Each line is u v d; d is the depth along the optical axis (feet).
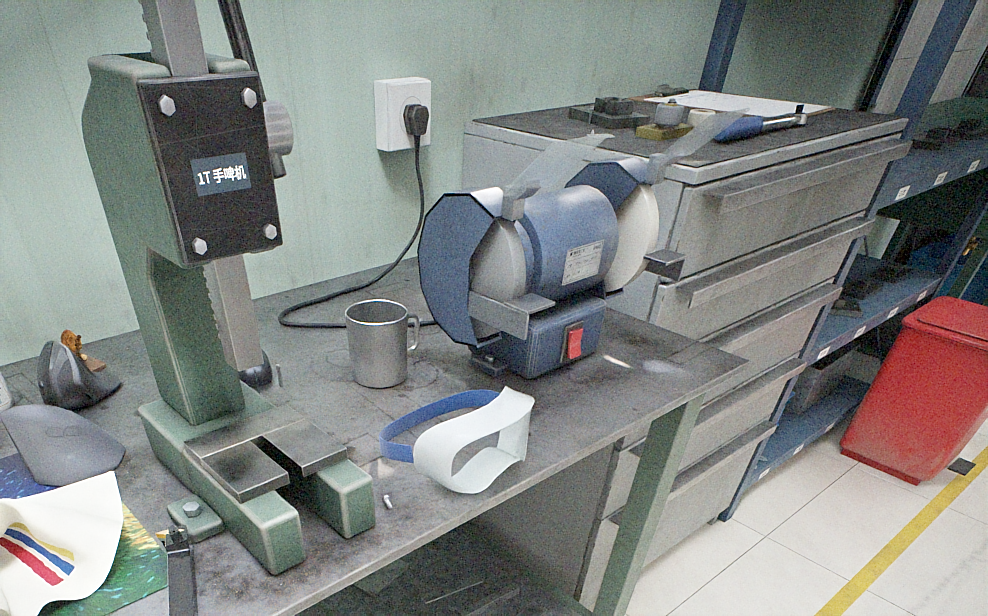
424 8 3.084
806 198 3.550
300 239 3.340
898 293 6.074
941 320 6.019
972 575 5.766
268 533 1.717
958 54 7.117
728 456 4.878
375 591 4.481
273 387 2.655
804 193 3.502
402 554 1.967
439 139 3.537
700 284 3.214
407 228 3.730
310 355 2.876
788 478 6.824
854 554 5.951
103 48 2.402
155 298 1.753
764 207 3.307
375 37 3.013
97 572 1.782
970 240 6.560
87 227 2.693
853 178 3.790
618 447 3.838
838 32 5.411
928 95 3.811
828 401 7.107
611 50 3.961
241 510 1.760
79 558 1.781
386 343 2.510
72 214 2.633
